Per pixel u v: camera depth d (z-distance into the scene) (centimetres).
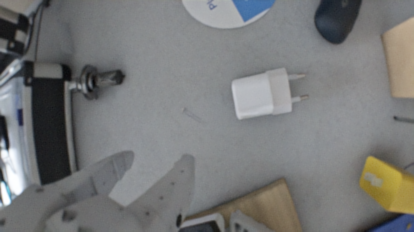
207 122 19.4
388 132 14.6
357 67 15.3
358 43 15.0
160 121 20.7
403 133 13.9
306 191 17.5
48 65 19.0
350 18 13.1
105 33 22.0
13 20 11.4
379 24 13.9
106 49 22.1
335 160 16.5
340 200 16.5
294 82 17.1
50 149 19.6
